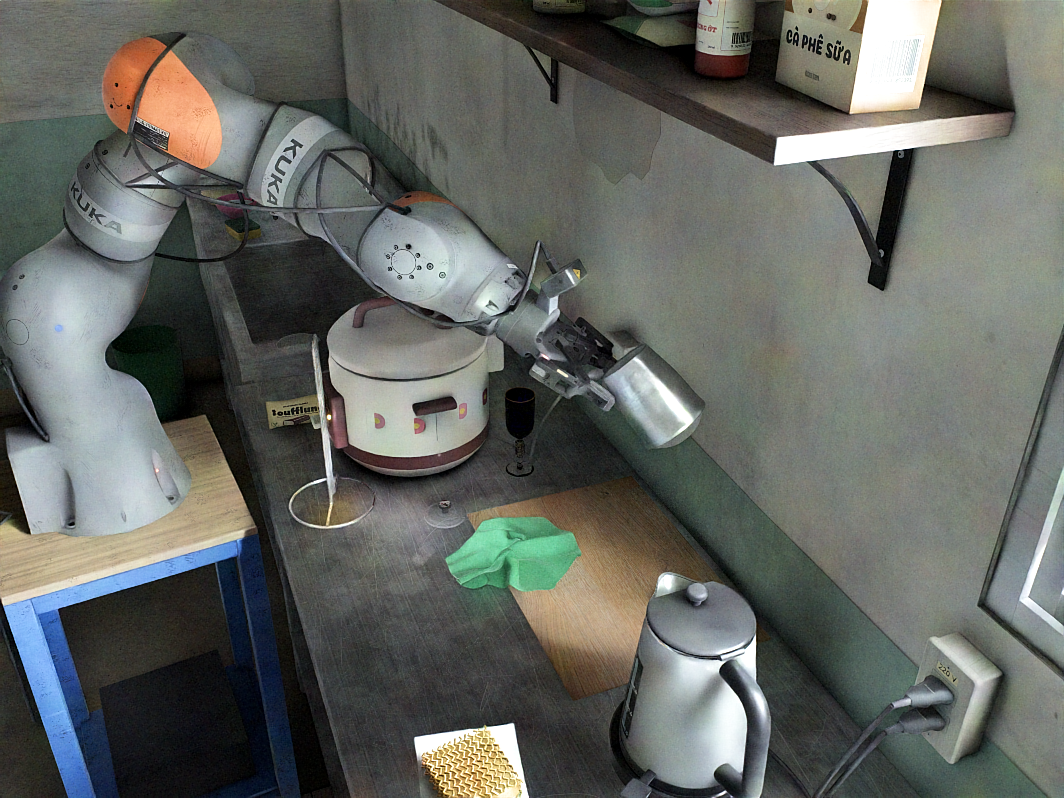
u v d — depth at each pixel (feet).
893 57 2.623
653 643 3.434
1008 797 3.257
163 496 5.296
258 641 5.602
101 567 4.941
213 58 4.062
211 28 10.066
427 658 4.256
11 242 10.296
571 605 4.541
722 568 4.794
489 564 4.733
